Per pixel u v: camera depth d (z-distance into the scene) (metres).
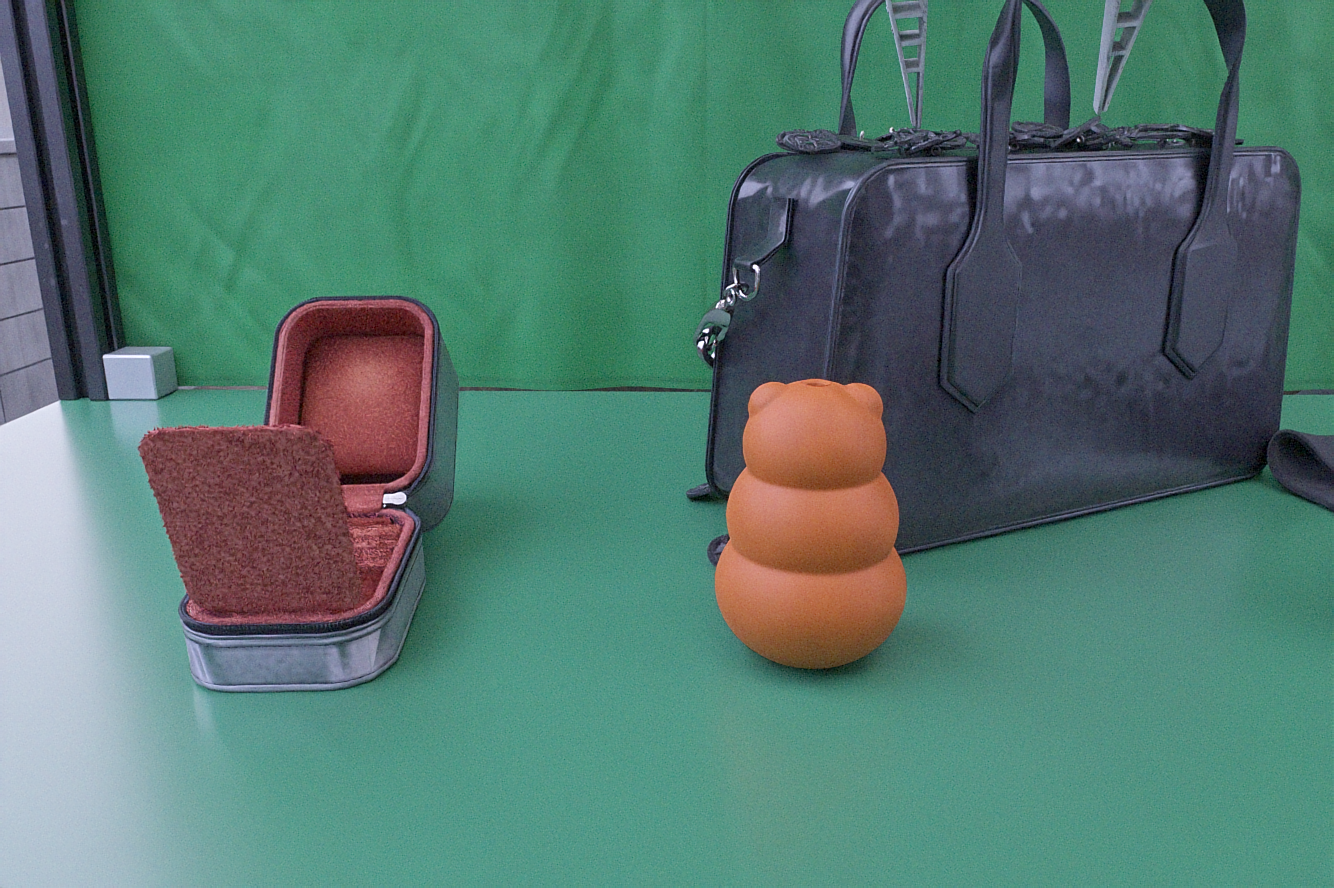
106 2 0.822
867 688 0.421
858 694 0.417
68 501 0.637
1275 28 0.778
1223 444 0.622
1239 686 0.420
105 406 0.846
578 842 0.334
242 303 0.885
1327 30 0.779
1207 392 0.604
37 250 0.831
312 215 0.859
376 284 0.871
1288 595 0.498
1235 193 0.576
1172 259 0.566
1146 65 0.795
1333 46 0.783
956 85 0.801
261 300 0.884
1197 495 0.627
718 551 0.534
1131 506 0.611
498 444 0.738
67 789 0.363
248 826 0.343
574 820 0.345
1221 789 0.357
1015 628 0.469
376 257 0.865
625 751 0.382
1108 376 0.567
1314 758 0.373
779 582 0.412
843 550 0.405
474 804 0.353
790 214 0.516
